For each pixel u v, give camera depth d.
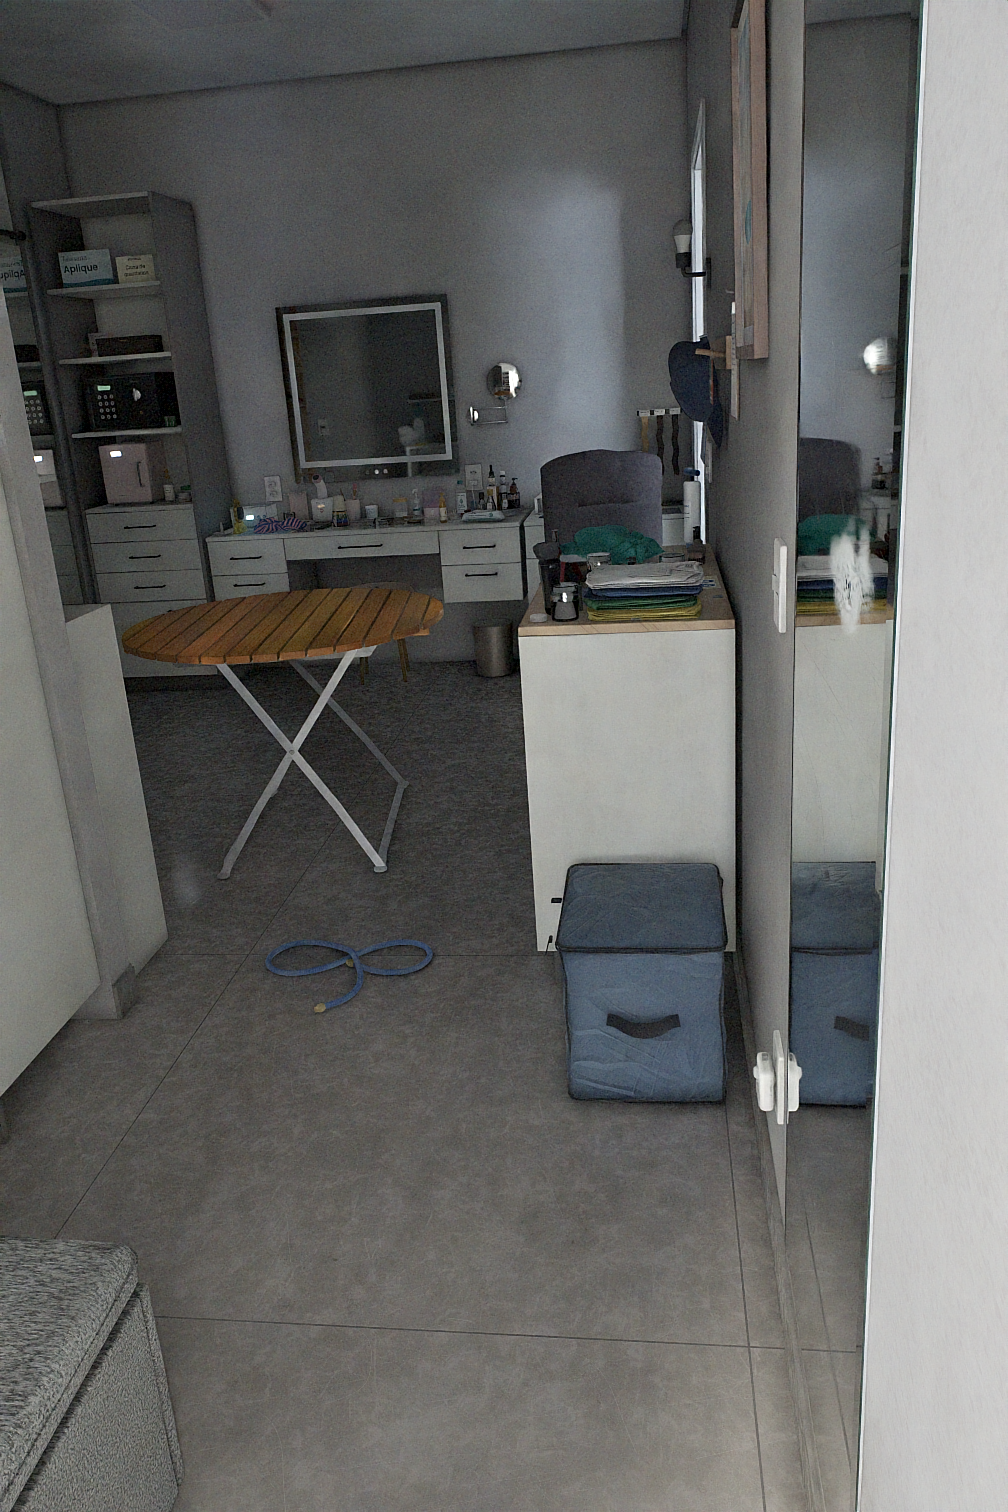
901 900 0.855
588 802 2.604
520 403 5.513
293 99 5.214
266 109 5.242
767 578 1.844
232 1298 1.874
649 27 4.762
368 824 3.843
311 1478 1.556
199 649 3.253
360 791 4.158
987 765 0.621
